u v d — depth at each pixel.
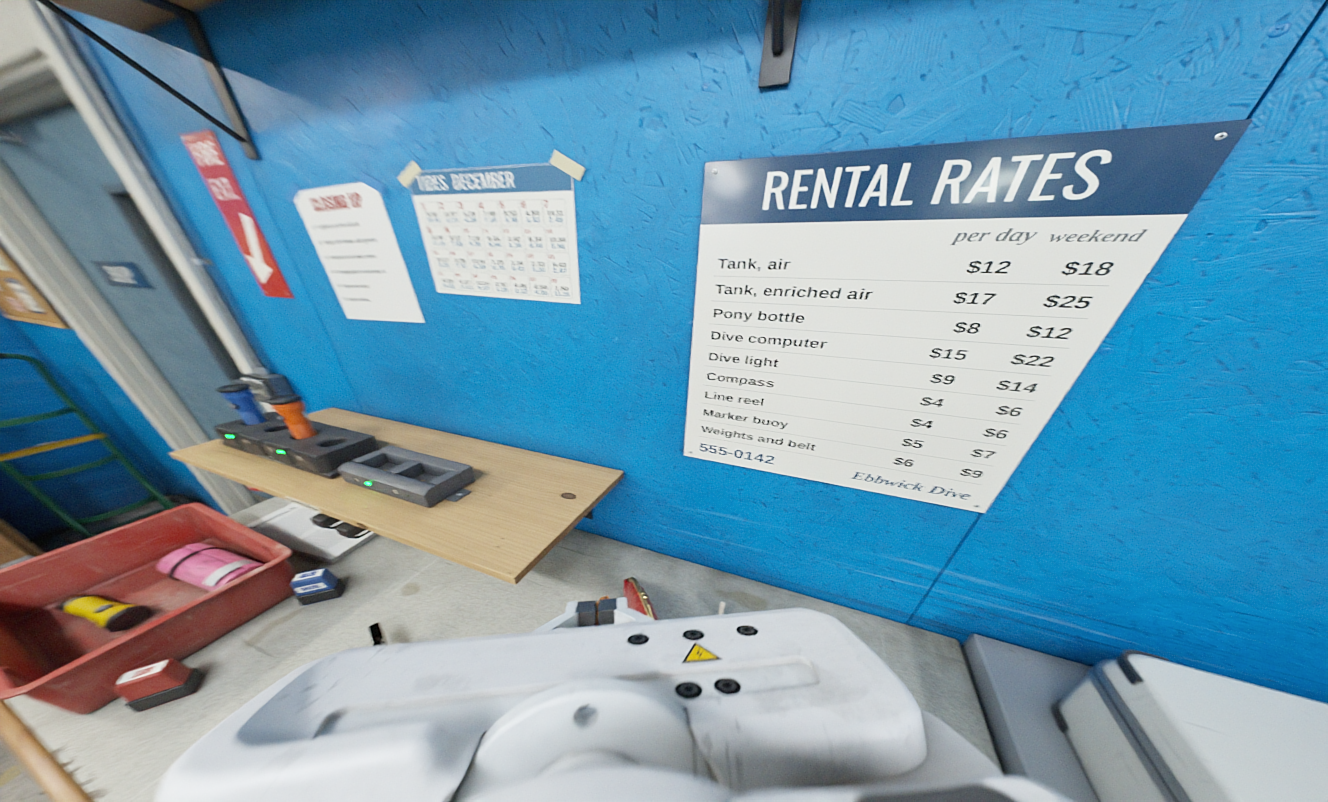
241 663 0.548
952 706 0.508
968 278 0.371
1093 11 0.275
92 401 1.788
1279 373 0.330
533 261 0.545
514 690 0.117
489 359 0.679
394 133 0.527
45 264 1.225
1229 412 0.354
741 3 0.339
